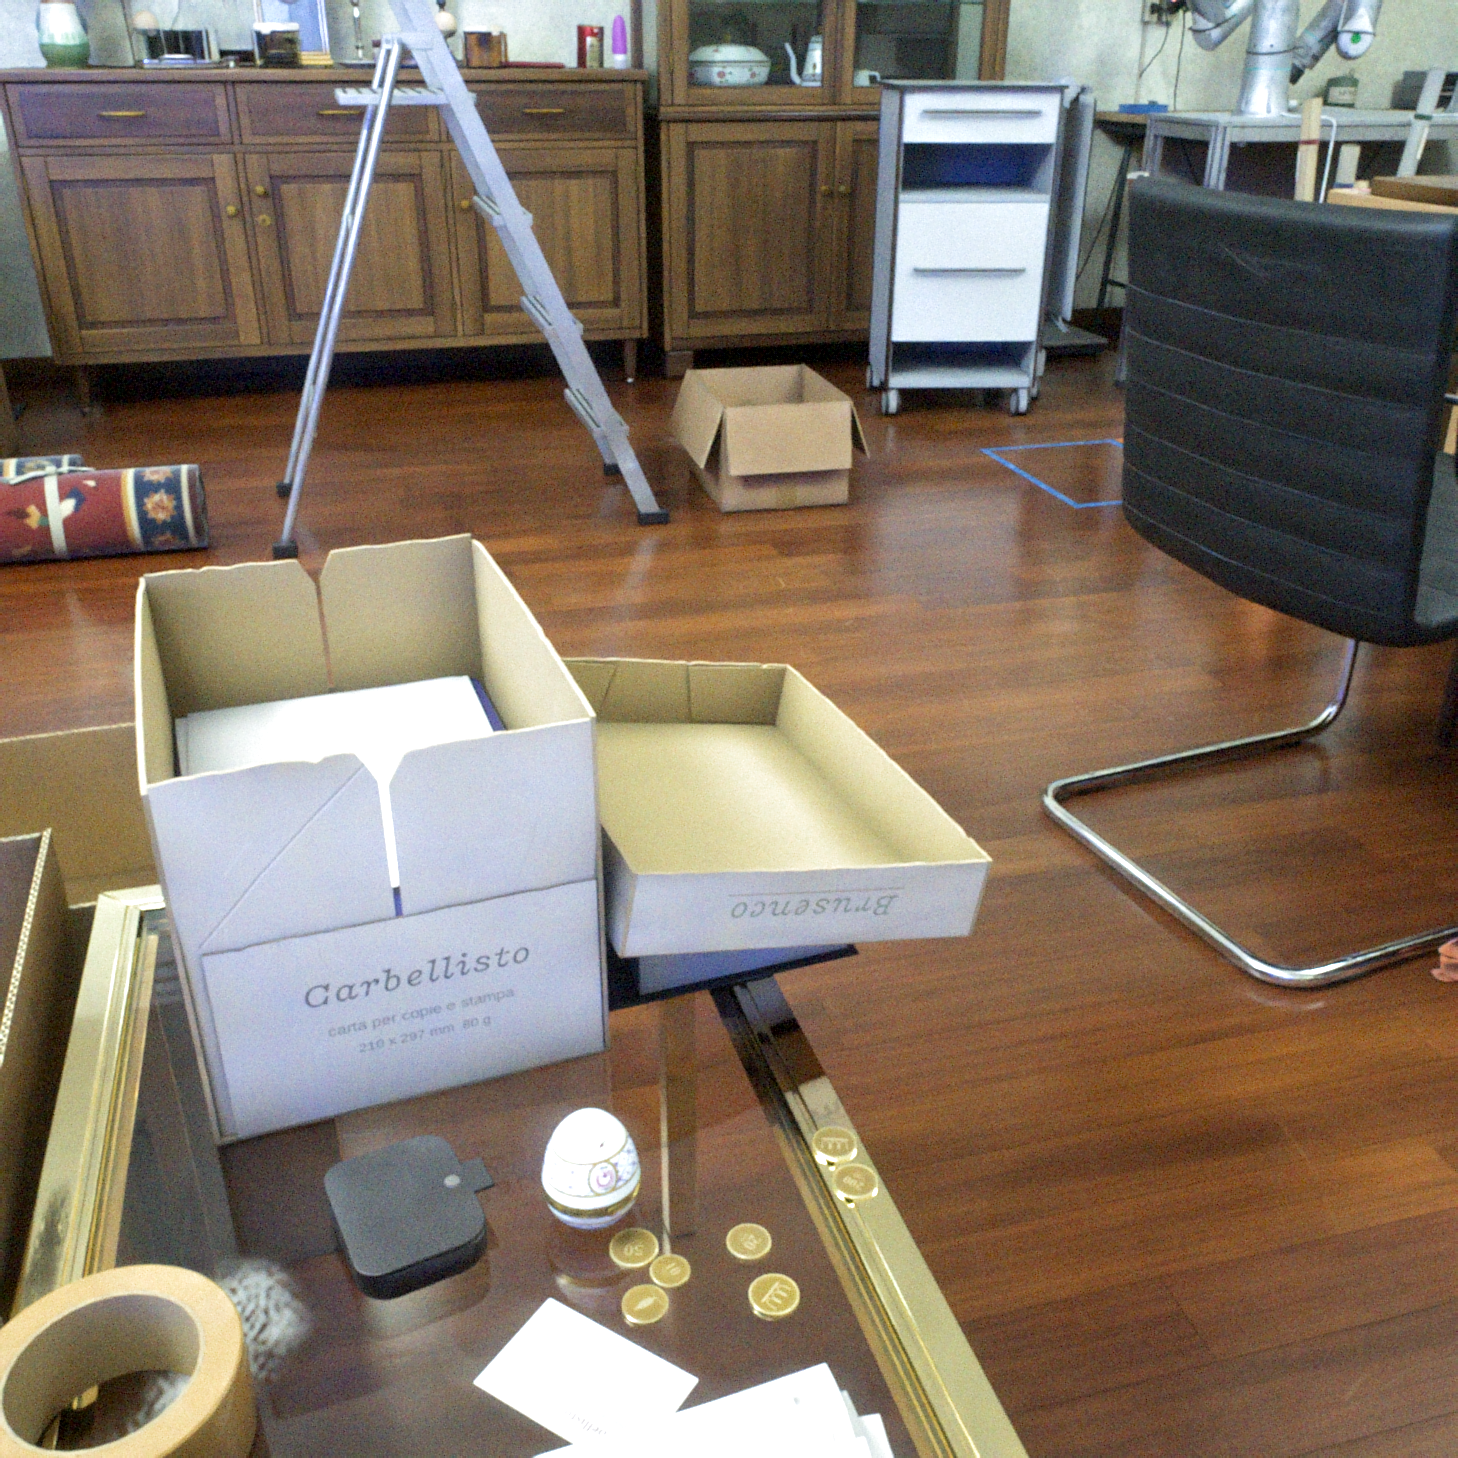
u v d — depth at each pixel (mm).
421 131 3846
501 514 3155
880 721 2201
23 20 3915
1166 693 2300
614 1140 682
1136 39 4776
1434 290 1251
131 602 2652
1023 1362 1132
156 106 3652
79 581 2754
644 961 859
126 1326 611
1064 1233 1255
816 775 1058
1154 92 4874
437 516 3140
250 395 4201
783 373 3456
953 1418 607
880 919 840
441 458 3576
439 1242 665
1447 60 5115
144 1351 620
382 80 2957
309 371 3172
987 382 3938
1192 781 2026
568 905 769
